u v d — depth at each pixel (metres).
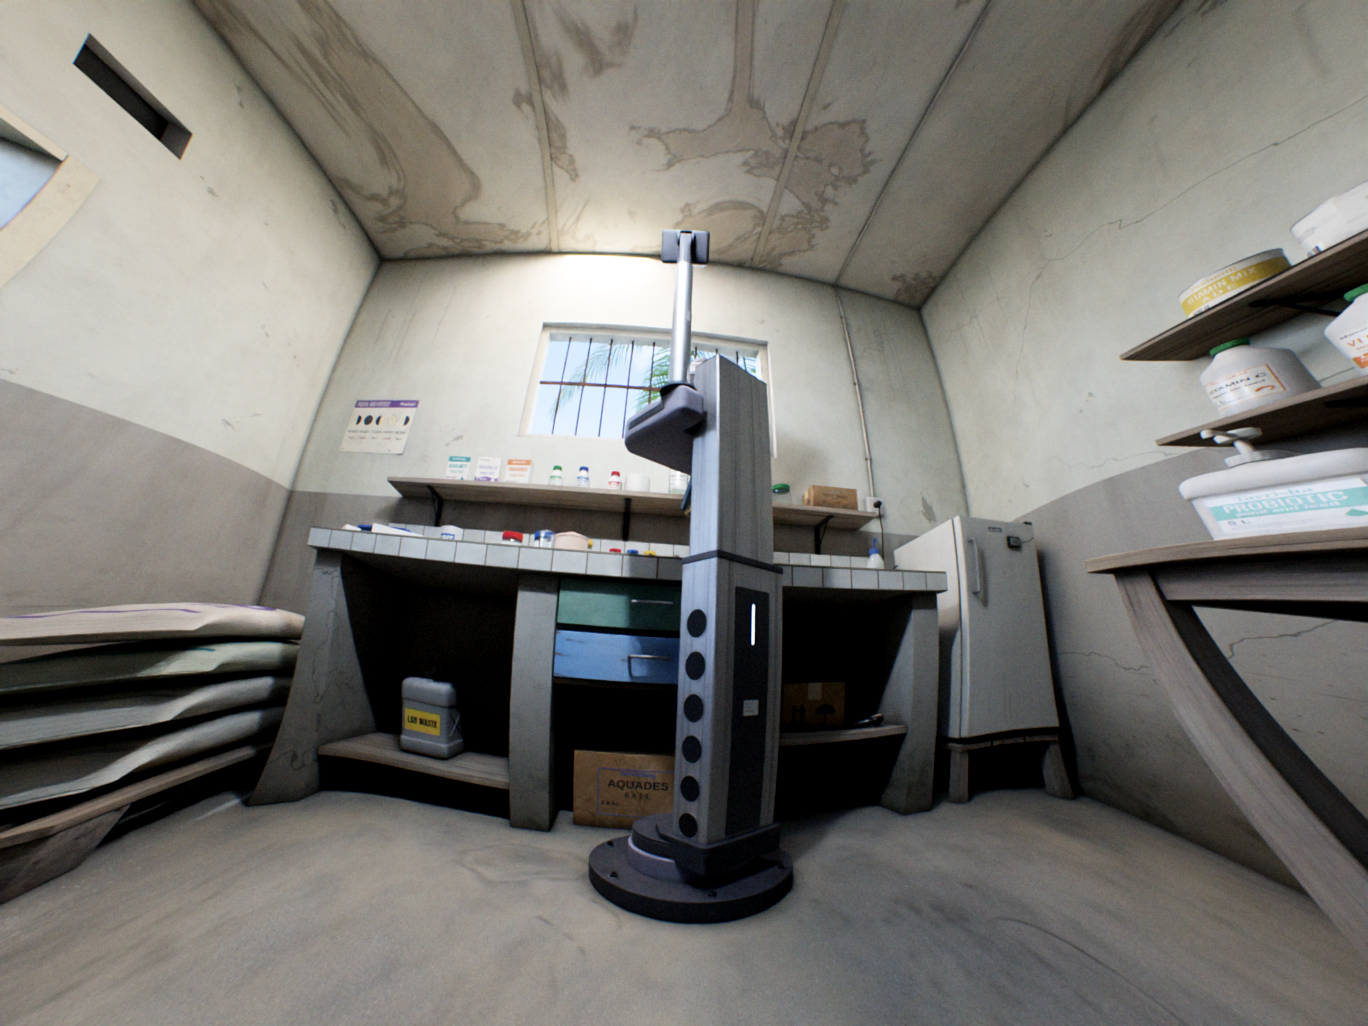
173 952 0.677
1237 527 0.888
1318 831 0.741
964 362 2.259
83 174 1.305
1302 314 1.134
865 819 1.276
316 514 1.859
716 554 0.961
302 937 0.644
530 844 1.023
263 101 1.724
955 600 1.563
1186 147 1.385
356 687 1.362
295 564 1.776
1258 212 1.232
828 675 1.934
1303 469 0.854
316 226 1.869
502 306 2.308
